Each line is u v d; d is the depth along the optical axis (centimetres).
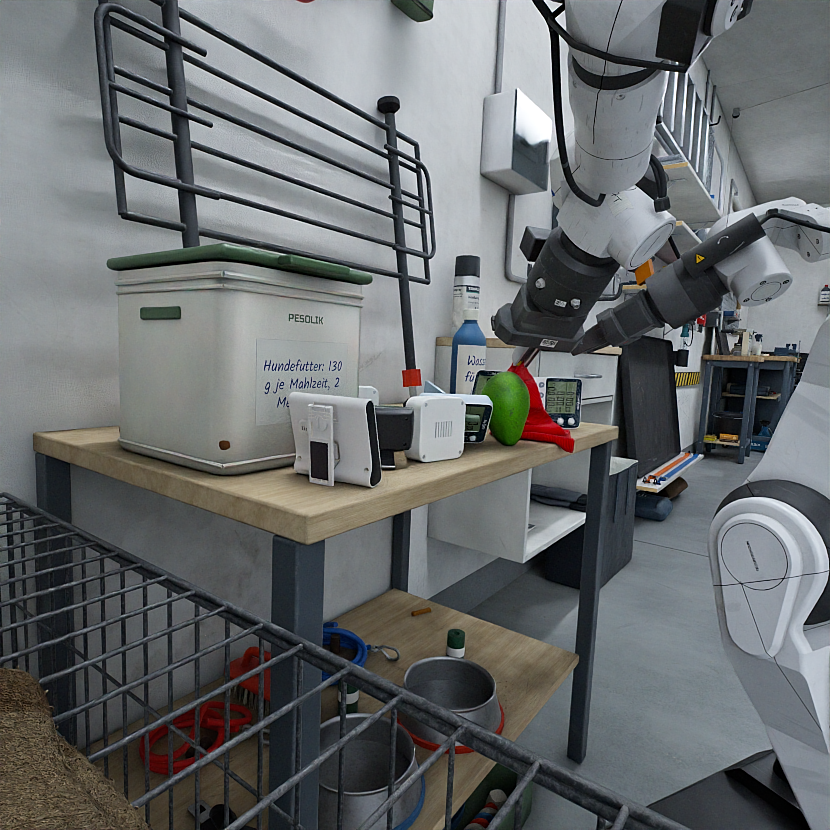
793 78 367.6
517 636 111.2
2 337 65.6
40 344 68.8
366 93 110.6
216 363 48.5
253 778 71.9
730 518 57.0
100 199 72.8
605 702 126.3
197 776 42.9
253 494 44.2
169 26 73.4
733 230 70.4
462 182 141.8
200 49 75.8
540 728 116.5
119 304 57.6
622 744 112.7
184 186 72.6
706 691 132.2
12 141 64.5
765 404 571.5
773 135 459.2
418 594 144.4
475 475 58.9
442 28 128.6
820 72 358.8
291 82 95.6
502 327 71.3
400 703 29.9
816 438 53.5
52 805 19.3
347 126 107.3
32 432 69.1
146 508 82.1
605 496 101.9
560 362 134.4
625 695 129.3
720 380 507.7
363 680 31.4
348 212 109.9
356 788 70.2
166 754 71.6
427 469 56.5
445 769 74.8
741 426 456.4
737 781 78.4
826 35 318.8
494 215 156.7
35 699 23.3
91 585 76.8
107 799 21.2
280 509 41.2
